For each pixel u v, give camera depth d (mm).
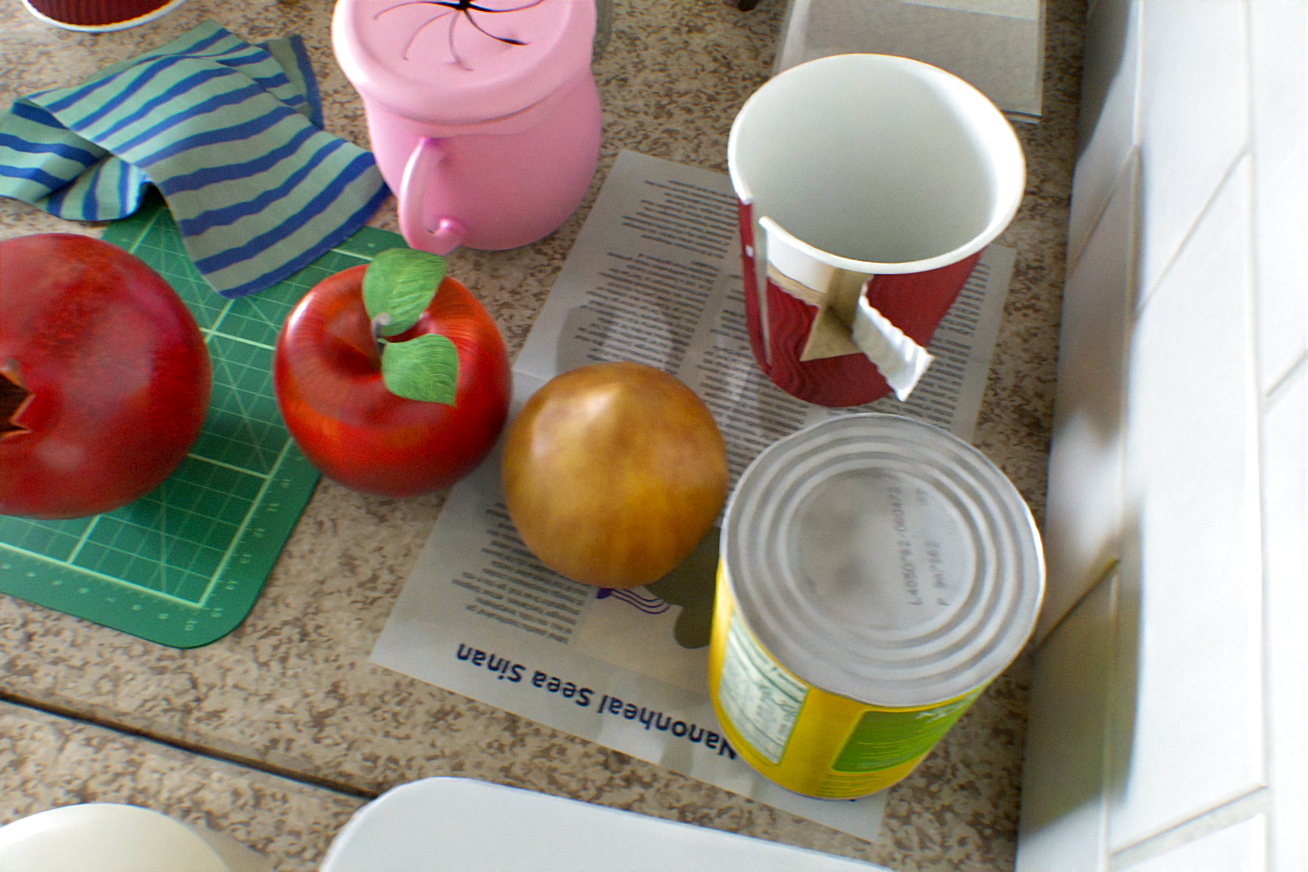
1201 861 198
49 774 336
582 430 319
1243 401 224
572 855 171
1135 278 323
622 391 313
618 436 316
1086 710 281
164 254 434
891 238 405
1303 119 225
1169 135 320
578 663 351
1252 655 196
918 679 245
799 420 396
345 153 440
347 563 370
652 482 320
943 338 413
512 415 398
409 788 177
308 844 325
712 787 332
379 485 343
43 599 362
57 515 342
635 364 352
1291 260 216
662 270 431
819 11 413
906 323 344
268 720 343
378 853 172
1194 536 235
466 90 344
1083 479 332
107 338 323
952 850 322
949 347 411
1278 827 174
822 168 386
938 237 384
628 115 474
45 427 313
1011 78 415
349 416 325
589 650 353
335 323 342
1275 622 190
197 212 417
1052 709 312
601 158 461
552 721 342
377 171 443
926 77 350
